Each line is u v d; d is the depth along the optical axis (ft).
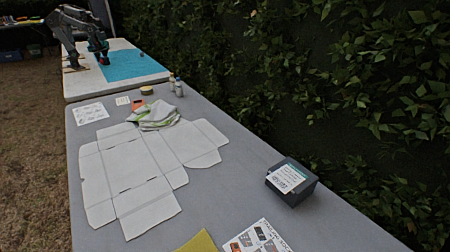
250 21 3.668
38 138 6.620
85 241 1.704
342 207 2.025
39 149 6.171
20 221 4.177
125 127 3.131
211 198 2.094
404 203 2.190
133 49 7.331
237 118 4.919
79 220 1.860
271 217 1.925
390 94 2.249
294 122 3.515
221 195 2.127
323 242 1.735
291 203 1.983
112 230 1.789
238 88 4.567
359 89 2.320
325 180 3.282
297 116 3.423
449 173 1.972
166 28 6.932
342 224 1.875
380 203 2.439
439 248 1.970
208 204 2.033
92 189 2.144
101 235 1.750
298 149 3.619
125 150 2.681
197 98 4.038
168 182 2.258
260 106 4.130
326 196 2.134
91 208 1.956
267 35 3.442
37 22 13.423
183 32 5.941
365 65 2.155
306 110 3.238
